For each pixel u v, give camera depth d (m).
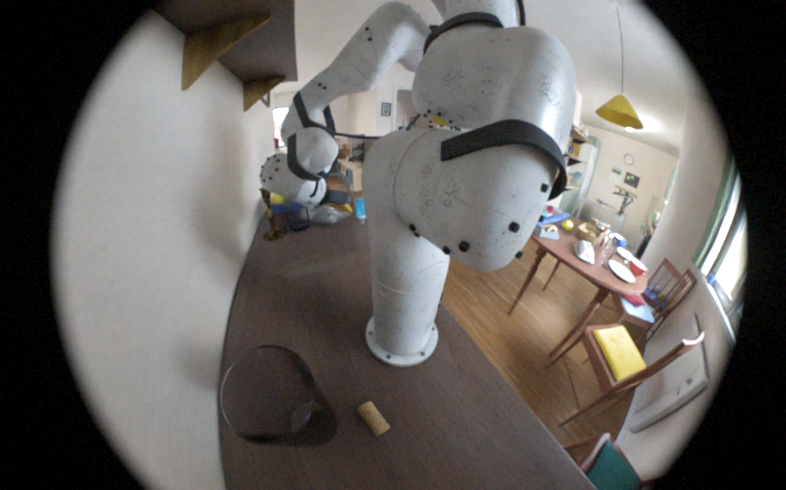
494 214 0.091
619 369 0.442
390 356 0.289
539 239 0.903
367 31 0.170
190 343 0.174
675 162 1.153
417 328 0.249
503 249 0.104
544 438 0.154
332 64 0.205
